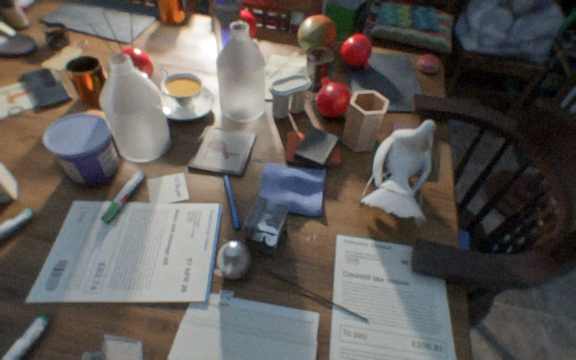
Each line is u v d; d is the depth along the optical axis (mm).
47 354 607
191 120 978
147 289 681
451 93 2060
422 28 1912
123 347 619
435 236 809
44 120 934
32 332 608
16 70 1043
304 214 811
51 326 632
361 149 950
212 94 1018
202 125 970
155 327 643
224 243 755
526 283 708
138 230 757
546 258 747
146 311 659
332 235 788
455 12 2272
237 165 883
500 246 1059
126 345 622
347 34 2392
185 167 875
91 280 685
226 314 664
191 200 816
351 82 1134
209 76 1104
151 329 641
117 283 685
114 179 836
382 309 694
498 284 707
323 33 1152
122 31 1205
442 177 921
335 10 2323
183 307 668
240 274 682
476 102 2388
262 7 1311
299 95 984
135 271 702
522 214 1010
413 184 899
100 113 906
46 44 1132
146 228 761
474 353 1407
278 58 1190
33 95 975
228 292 690
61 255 711
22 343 598
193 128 960
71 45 1142
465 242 1081
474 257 735
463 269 716
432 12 2026
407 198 756
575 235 696
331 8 2321
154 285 686
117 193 813
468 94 2249
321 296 697
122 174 847
